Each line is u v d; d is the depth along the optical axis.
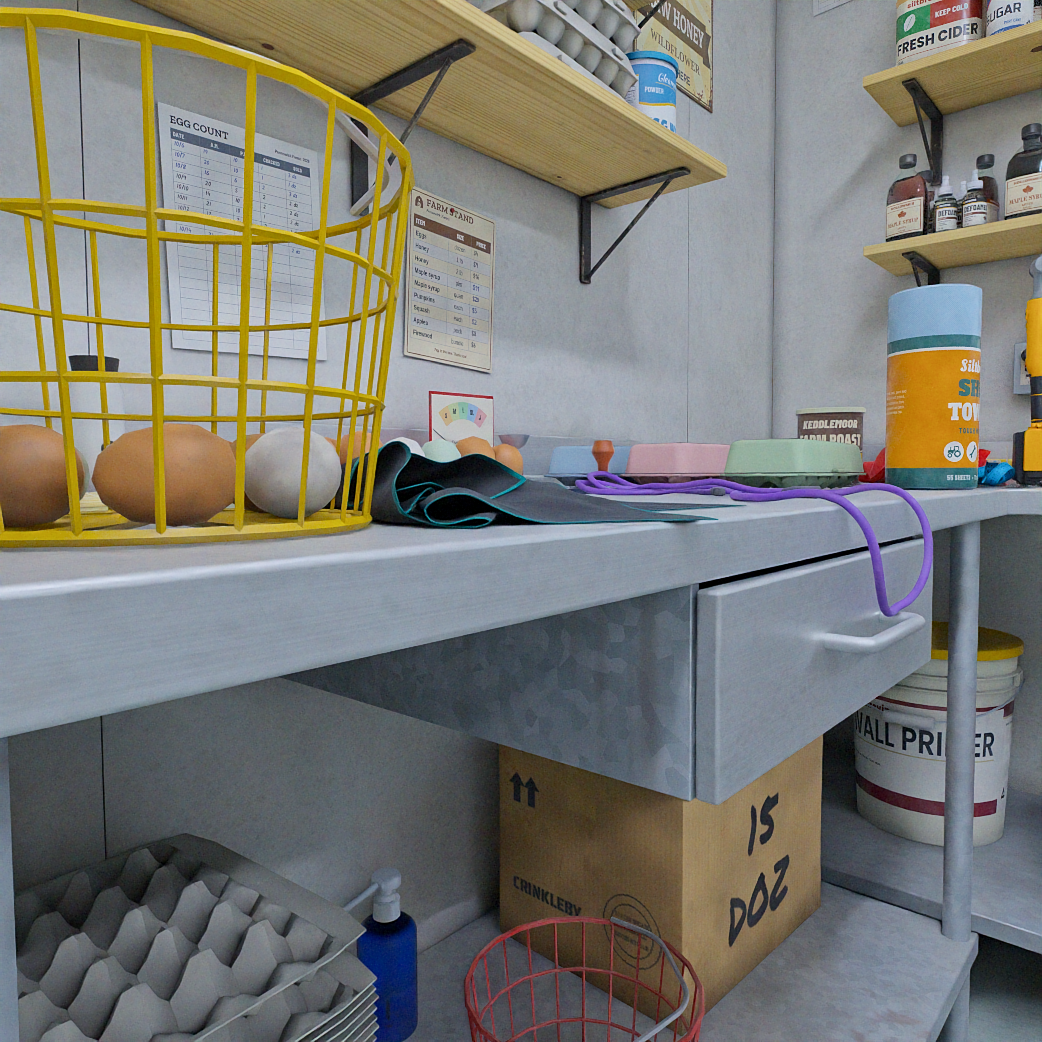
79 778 0.803
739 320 1.889
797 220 1.980
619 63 1.181
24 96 0.749
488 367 1.234
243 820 0.943
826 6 1.908
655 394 1.613
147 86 0.257
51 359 0.773
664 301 1.630
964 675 1.125
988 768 1.422
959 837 1.138
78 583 0.202
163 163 0.846
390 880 0.950
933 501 0.826
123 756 0.836
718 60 1.774
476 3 1.197
